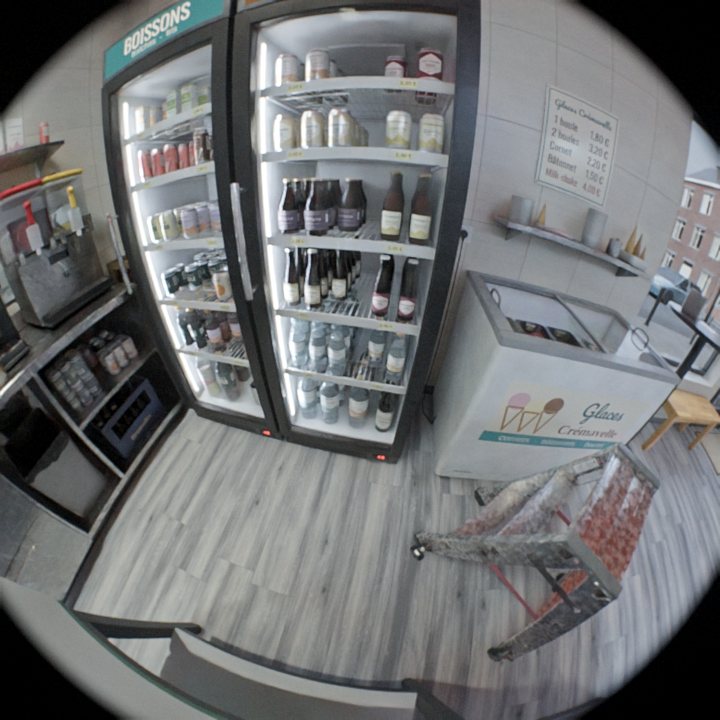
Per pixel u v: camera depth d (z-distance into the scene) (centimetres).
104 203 101.1
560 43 34.6
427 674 51.4
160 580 72.4
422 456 135.0
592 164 66.5
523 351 69.6
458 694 41.9
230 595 75.0
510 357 72.0
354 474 126.5
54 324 63.3
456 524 104.0
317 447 132.8
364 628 69.0
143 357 112.2
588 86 43.5
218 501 108.8
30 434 67.3
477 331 93.0
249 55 34.4
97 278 88.2
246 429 138.8
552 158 72.9
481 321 89.5
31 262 51.7
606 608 51.8
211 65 35.5
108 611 51.5
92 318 73.8
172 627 45.8
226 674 38.1
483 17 39.0
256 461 129.0
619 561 26.9
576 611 27.8
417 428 150.1
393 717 30.1
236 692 33.6
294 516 107.4
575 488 109.7
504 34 42.2
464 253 113.5
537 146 72.5
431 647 60.7
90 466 81.1
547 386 74.8
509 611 67.3
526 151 75.8
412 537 100.5
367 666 56.0
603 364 63.8
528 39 39.8
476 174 89.4
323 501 114.3
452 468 114.4
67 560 51.4
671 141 36.0
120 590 61.9
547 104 57.9
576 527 36.2
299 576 85.7
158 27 23.3
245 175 56.4
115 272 102.9
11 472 44.3
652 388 61.8
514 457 101.4
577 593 29.2
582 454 92.2
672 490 86.7
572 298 103.8
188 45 30.0
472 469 112.3
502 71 55.3
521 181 85.0
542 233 81.1
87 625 18.8
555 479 66.9
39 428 73.2
